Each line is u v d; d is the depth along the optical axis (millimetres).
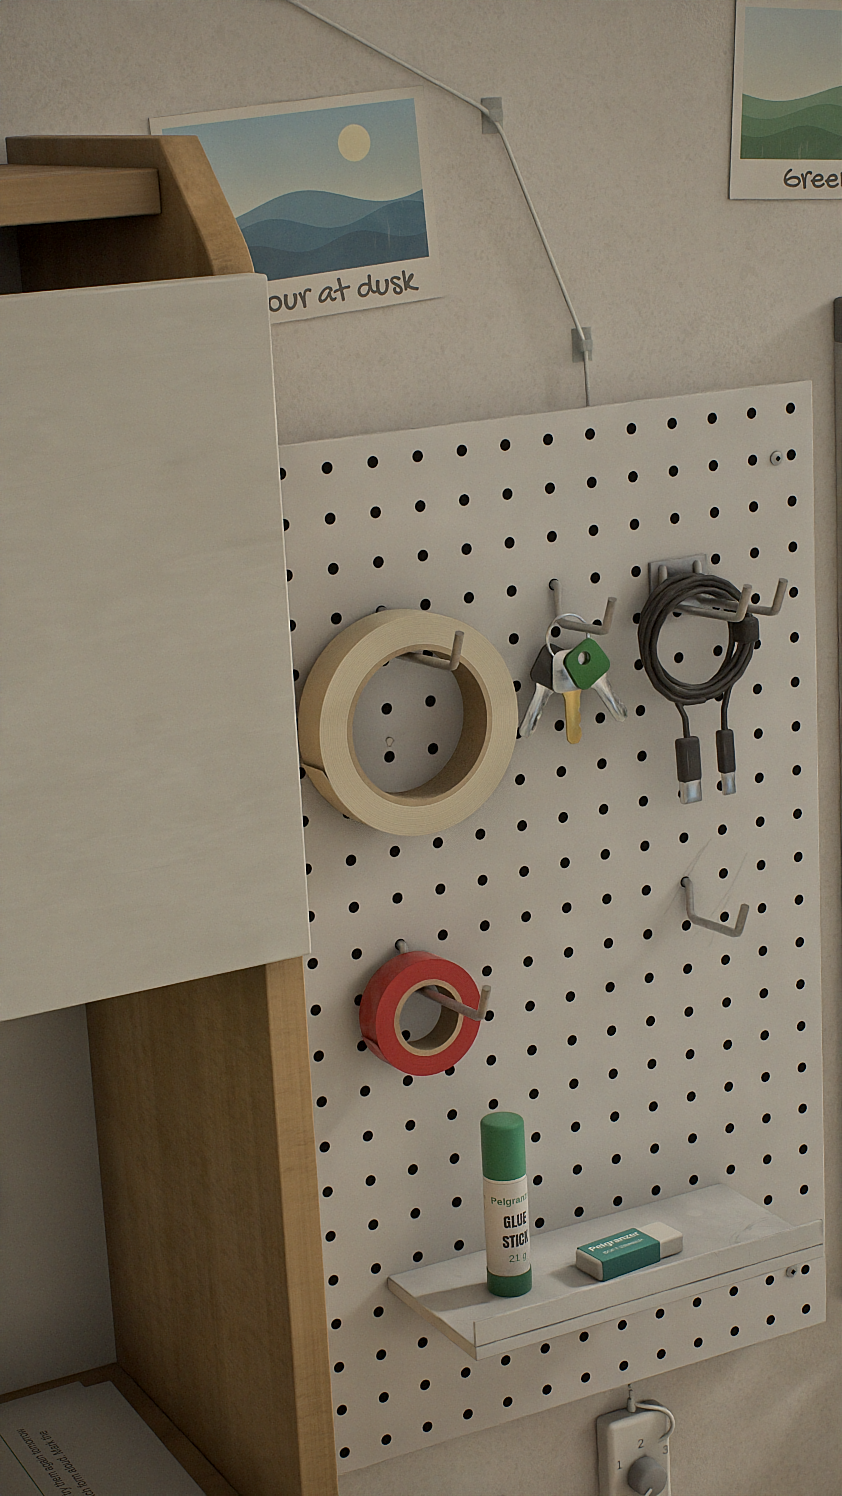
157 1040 1243
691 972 1493
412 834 1344
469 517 1369
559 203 1382
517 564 1388
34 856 1033
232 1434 1239
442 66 1336
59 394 1001
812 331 1473
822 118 1446
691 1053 1504
